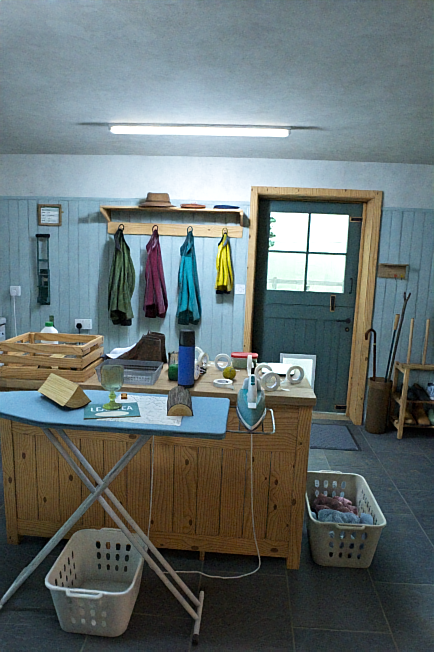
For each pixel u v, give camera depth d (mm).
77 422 1521
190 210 3684
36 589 1913
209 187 3839
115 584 1967
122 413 1611
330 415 4308
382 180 3733
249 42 1717
